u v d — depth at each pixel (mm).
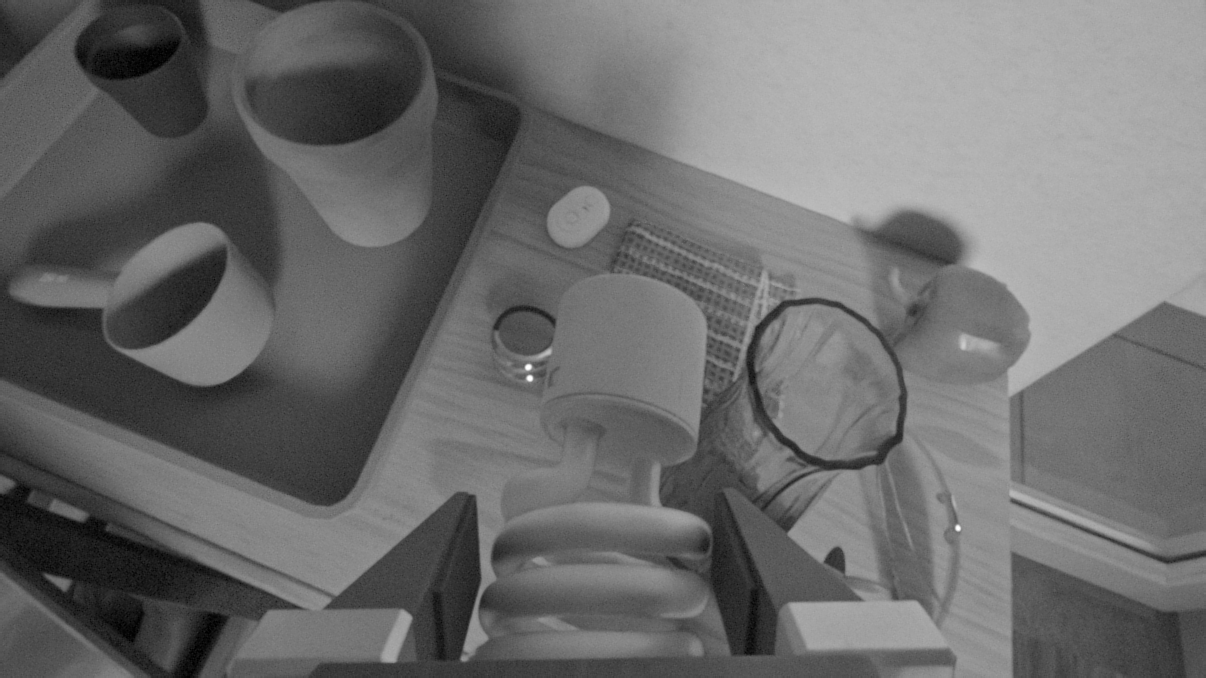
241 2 502
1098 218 448
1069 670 1204
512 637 119
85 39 445
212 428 397
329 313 440
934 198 483
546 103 543
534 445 419
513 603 121
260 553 371
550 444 420
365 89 454
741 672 71
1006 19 366
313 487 389
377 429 409
